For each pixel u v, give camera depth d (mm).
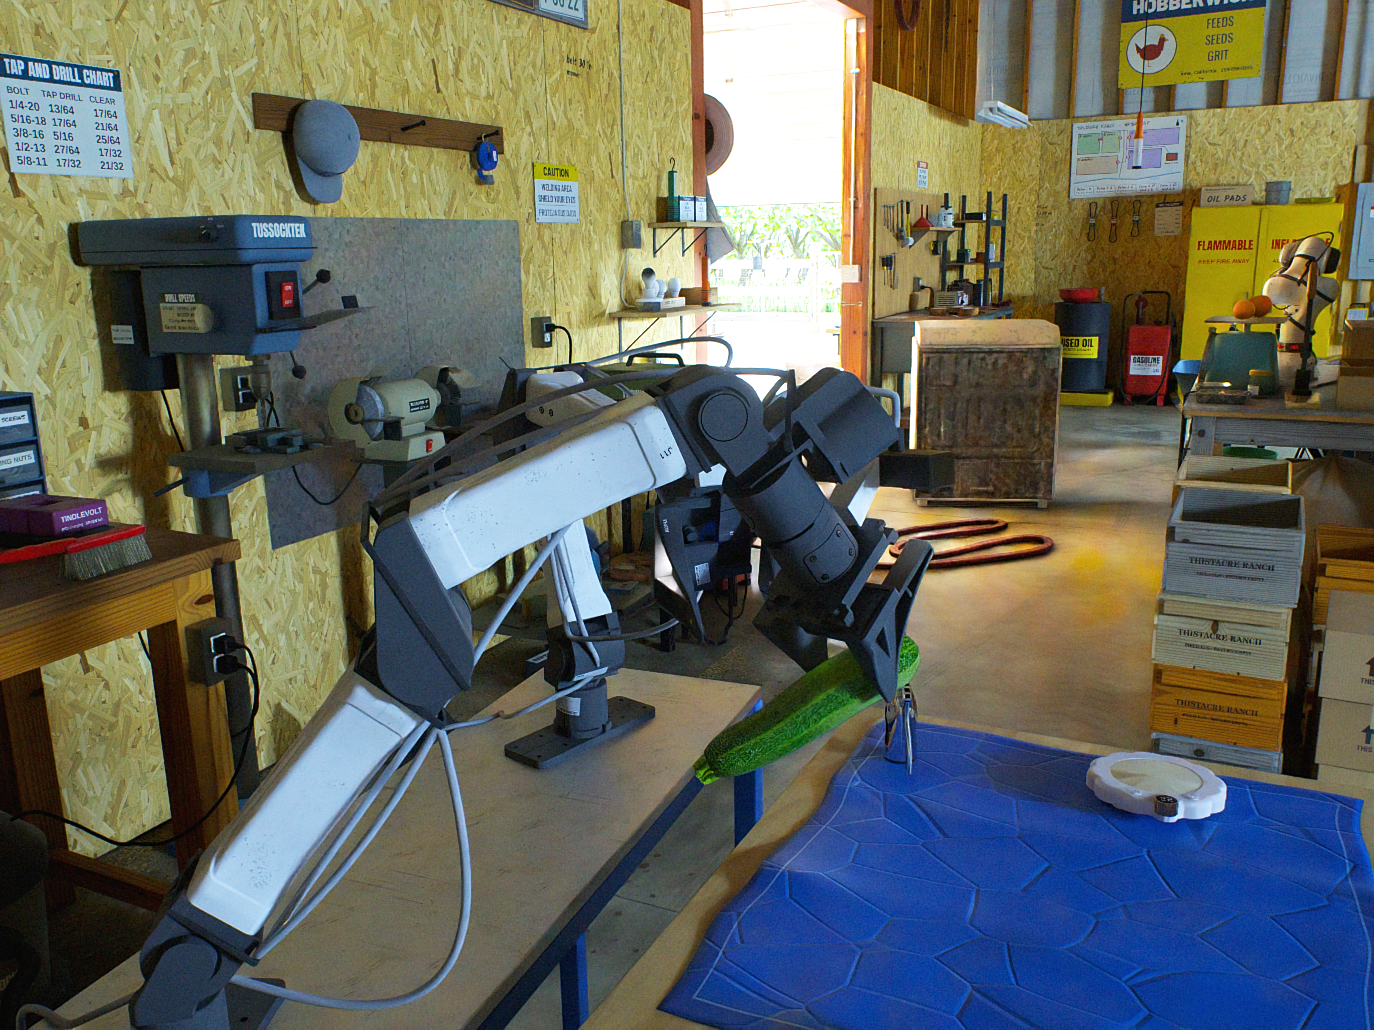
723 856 2718
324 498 3324
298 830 773
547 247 4252
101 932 2462
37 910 2079
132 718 2804
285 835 772
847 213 7590
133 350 2573
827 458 784
